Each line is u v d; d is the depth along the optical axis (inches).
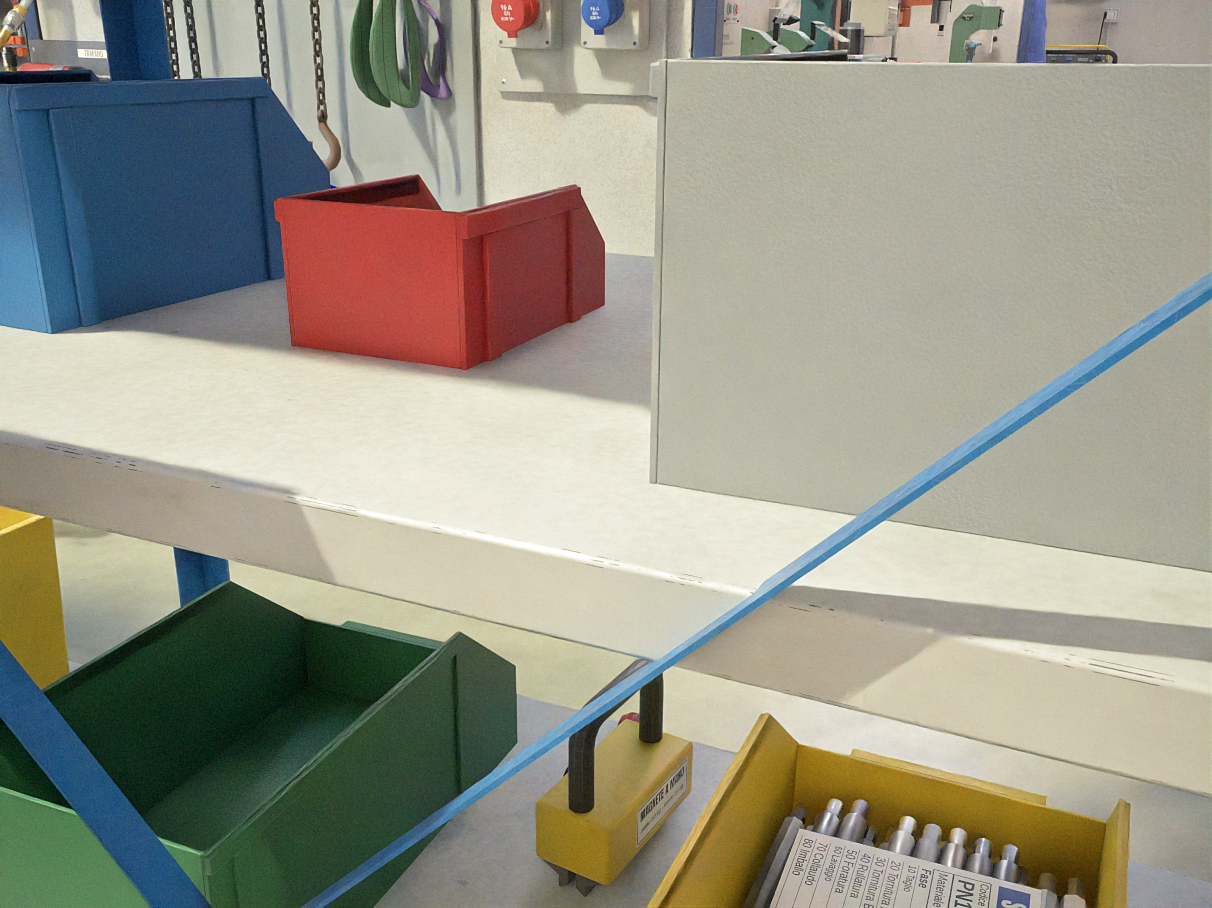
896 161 13.98
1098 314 13.63
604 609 14.42
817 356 15.11
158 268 26.73
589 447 18.10
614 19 75.76
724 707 80.22
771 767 30.49
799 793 33.64
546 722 39.27
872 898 27.82
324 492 16.26
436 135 86.92
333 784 28.35
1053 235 13.56
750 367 15.52
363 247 22.30
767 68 14.24
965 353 14.36
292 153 30.06
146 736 33.93
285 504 16.20
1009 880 28.57
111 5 38.33
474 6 83.19
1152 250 13.20
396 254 22.04
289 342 24.05
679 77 14.70
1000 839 31.45
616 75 79.65
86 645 87.87
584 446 18.14
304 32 89.11
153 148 26.09
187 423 19.06
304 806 27.35
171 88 26.14
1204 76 12.50
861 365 14.92
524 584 14.84
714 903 27.01
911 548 14.62
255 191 29.09
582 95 81.73
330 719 38.96
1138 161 12.99
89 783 20.08
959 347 14.37
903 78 13.67
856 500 15.51
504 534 14.94
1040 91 13.15
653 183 81.45
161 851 20.23
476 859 32.80
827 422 15.33
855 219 14.38
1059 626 12.73
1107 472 14.14
